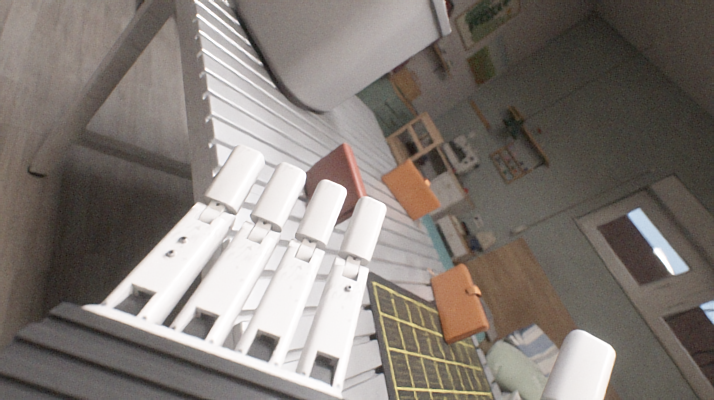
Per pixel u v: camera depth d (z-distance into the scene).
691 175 2.649
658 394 2.463
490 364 1.436
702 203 2.579
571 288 2.915
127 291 0.093
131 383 0.064
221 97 0.406
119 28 1.434
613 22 3.173
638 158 2.867
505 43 3.331
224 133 0.372
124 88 1.290
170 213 1.178
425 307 0.617
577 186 3.074
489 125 3.677
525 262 3.131
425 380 0.470
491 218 3.440
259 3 0.539
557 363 0.105
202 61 0.413
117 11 1.478
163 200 1.181
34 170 0.865
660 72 2.925
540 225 3.170
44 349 0.063
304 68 0.531
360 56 0.520
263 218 0.125
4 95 0.921
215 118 0.382
